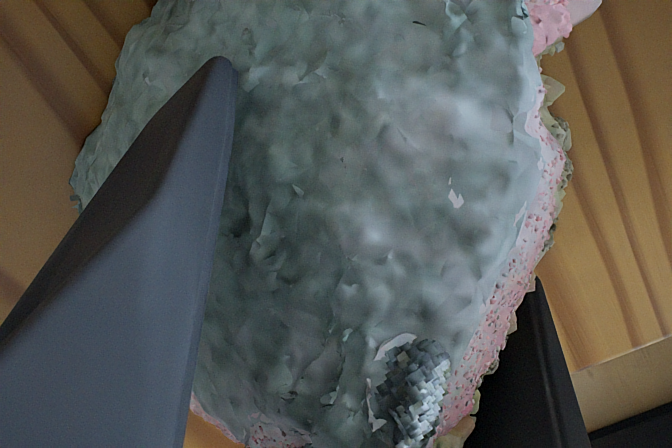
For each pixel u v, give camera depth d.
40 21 0.162
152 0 0.163
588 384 0.399
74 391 0.097
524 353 0.153
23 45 0.164
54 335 0.099
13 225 0.189
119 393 0.100
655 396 0.411
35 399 0.093
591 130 0.193
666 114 0.193
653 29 0.180
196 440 0.238
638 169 0.201
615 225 0.211
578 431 0.145
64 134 0.177
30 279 0.198
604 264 0.218
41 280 0.138
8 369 0.093
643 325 0.233
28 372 0.095
